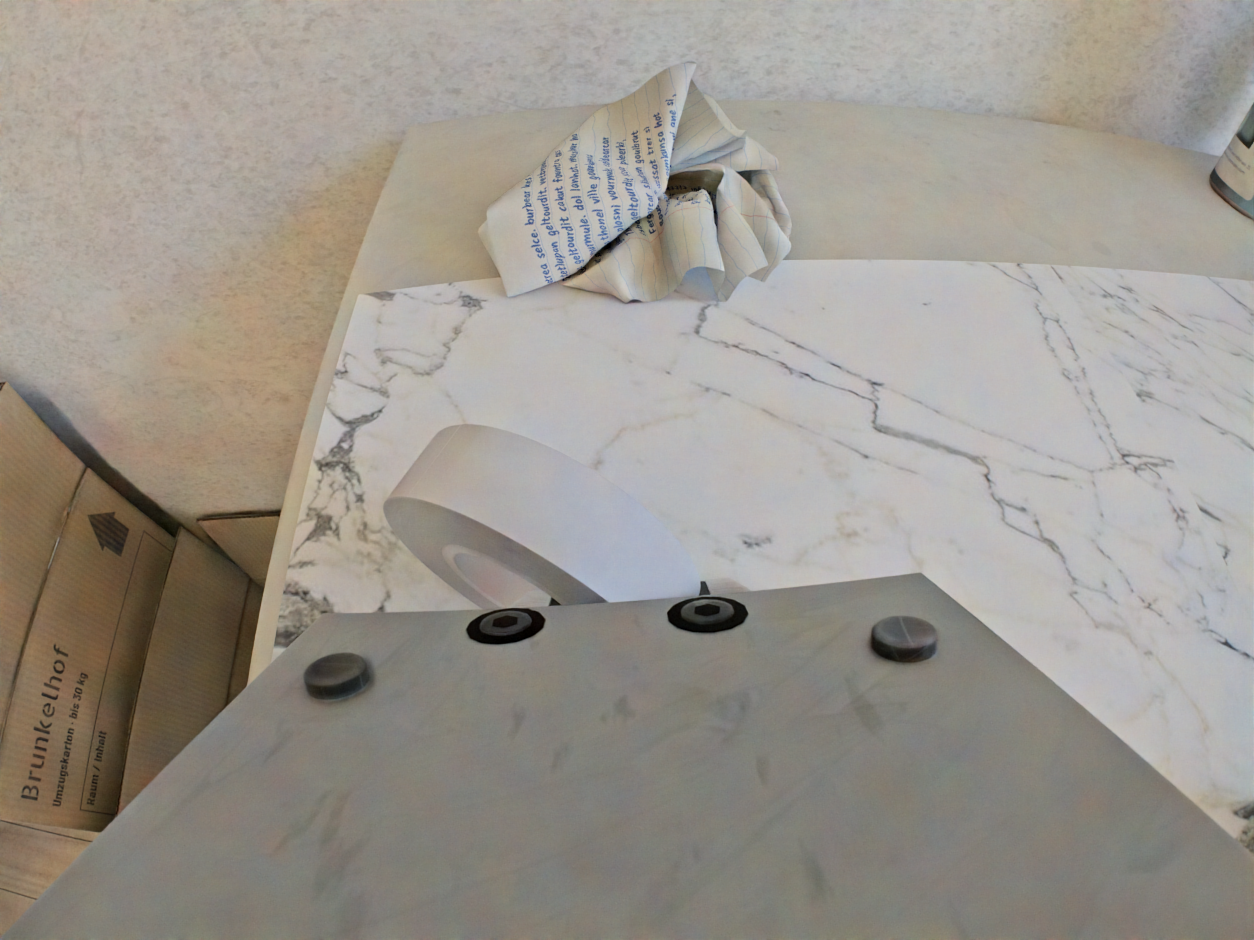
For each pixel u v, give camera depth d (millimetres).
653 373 216
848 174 294
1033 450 194
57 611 502
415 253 262
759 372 215
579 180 220
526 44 322
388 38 307
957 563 172
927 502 184
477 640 58
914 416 203
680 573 118
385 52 314
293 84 320
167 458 634
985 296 239
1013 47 321
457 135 327
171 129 325
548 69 337
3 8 223
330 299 474
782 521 182
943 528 179
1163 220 286
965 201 283
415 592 172
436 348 226
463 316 235
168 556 709
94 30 255
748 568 174
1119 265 258
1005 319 231
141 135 322
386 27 301
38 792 424
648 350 222
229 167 359
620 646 56
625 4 306
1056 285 244
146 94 300
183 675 658
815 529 180
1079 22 299
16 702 426
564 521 105
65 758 471
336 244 429
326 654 56
